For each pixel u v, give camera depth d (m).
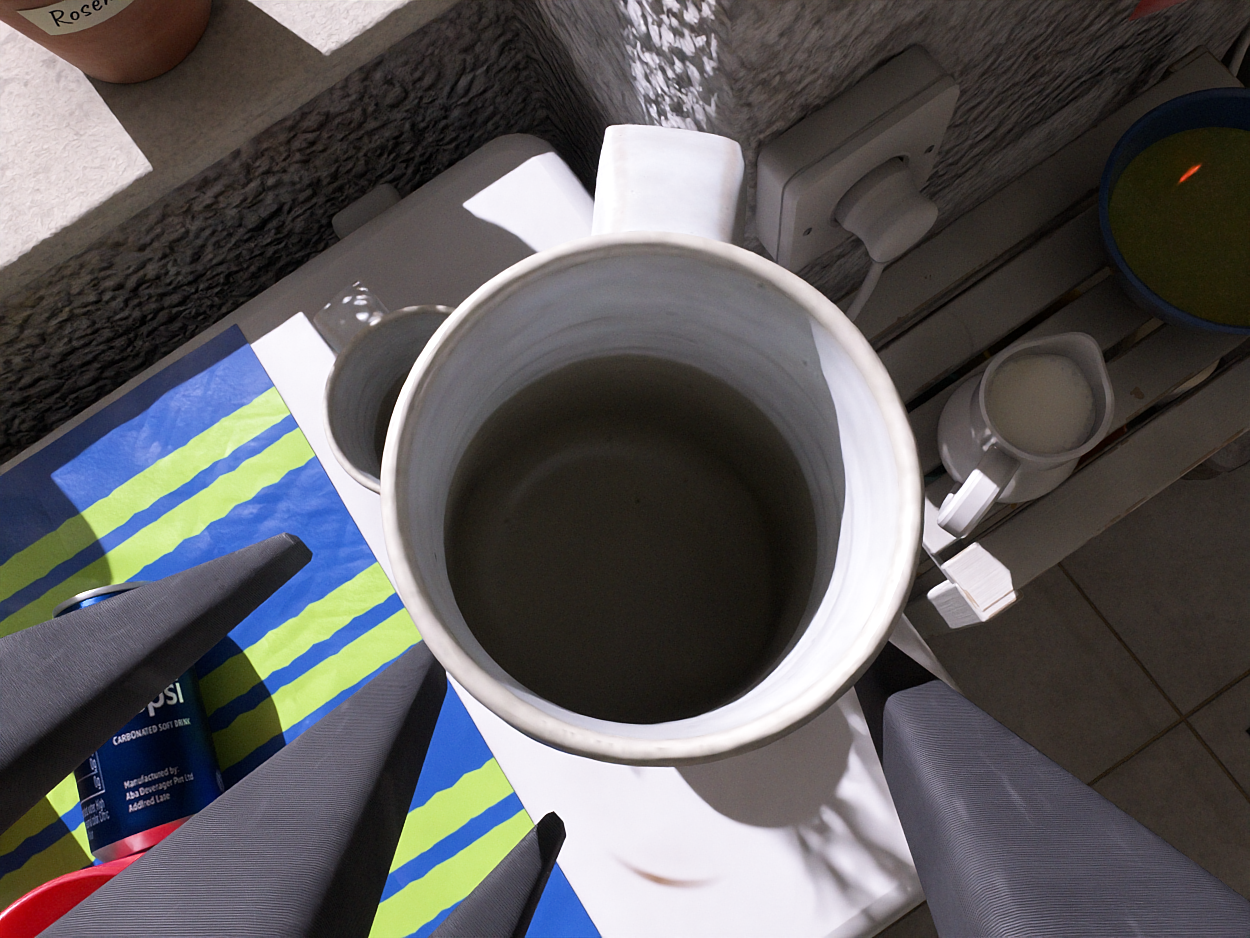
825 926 0.446
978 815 0.116
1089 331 0.576
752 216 0.464
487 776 0.478
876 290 0.597
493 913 0.167
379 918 0.468
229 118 0.516
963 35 0.435
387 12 0.519
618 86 0.499
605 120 0.567
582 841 0.467
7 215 0.517
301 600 0.508
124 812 0.433
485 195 0.550
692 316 0.176
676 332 0.185
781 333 0.166
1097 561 1.293
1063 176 0.600
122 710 0.191
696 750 0.137
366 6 0.521
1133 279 0.515
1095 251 0.587
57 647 0.188
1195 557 1.280
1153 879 0.105
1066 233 0.591
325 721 0.141
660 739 0.140
